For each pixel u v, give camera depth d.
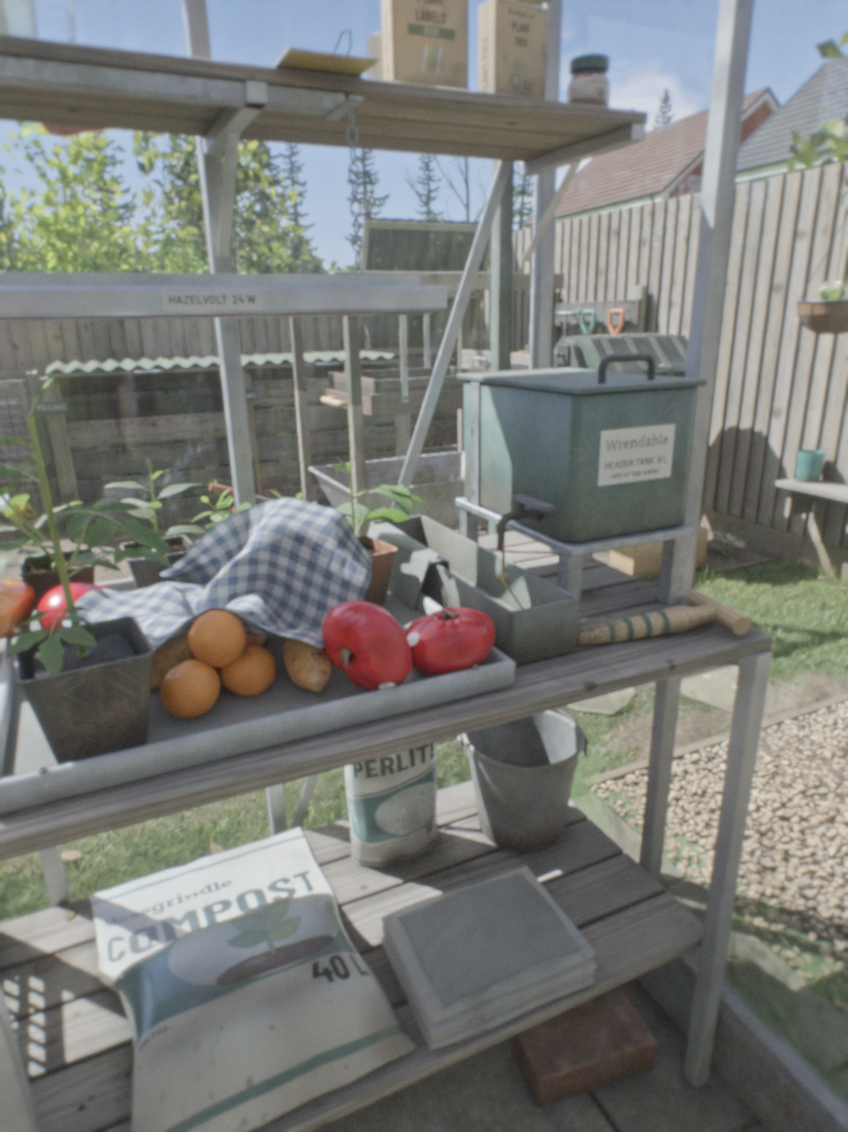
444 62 0.947
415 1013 1.009
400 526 1.264
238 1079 0.877
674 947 1.118
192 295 0.739
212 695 0.746
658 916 1.176
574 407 0.894
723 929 1.089
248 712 0.767
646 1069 1.219
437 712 0.778
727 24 0.898
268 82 0.798
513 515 0.972
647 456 0.957
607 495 0.947
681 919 1.170
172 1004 0.913
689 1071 1.199
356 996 0.957
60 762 0.671
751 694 0.955
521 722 1.436
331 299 0.799
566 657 0.898
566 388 0.890
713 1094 1.183
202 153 1.044
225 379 1.148
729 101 0.919
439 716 0.770
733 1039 1.171
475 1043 0.977
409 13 0.914
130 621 0.758
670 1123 1.142
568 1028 1.227
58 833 0.614
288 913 1.053
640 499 0.973
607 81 0.996
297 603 0.951
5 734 0.720
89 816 0.624
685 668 0.890
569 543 0.957
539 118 0.964
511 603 1.035
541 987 1.009
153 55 0.746
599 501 0.945
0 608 0.859
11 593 0.880
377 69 0.986
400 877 1.269
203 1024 0.888
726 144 0.935
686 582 1.136
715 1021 1.157
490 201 1.240
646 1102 1.173
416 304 0.842
